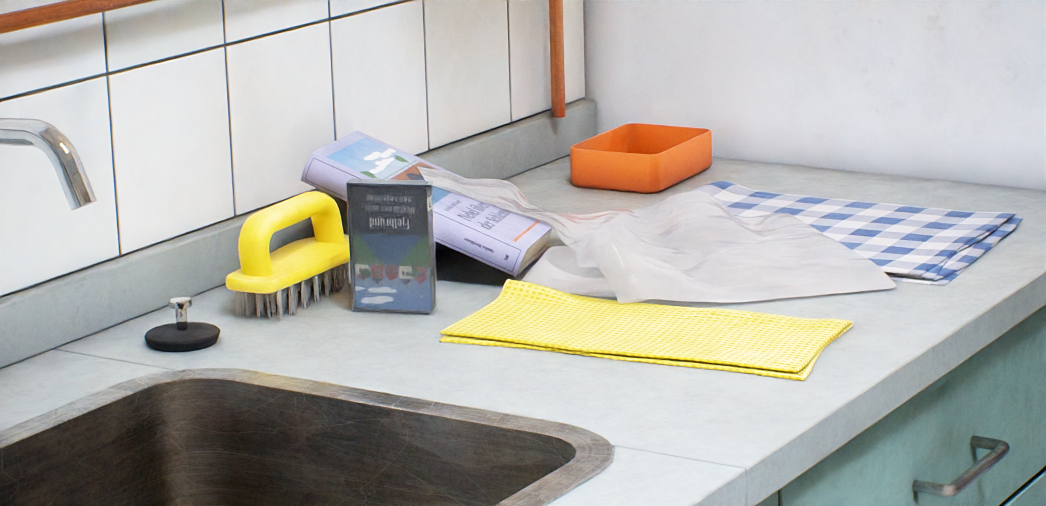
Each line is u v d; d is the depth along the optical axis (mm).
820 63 2461
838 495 1771
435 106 2363
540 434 1678
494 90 2452
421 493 1742
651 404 1741
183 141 2043
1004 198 2330
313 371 1840
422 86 2340
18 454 1692
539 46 2517
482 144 2420
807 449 1686
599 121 2615
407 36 2309
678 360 1835
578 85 2594
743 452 1635
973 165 2399
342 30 2219
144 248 2026
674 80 2555
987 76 2370
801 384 1778
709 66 2529
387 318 1977
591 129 2602
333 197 2213
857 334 1899
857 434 1759
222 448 1831
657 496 1557
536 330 1916
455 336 1913
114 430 1776
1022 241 2168
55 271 1925
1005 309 1996
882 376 1792
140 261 1992
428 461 1733
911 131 2426
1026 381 2094
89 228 1954
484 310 1970
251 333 1945
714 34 2518
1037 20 2331
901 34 2408
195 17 2039
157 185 2020
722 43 2515
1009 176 2381
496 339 1894
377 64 2272
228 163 2097
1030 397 2107
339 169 2064
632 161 2382
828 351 1857
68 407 1760
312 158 2067
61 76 1907
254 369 1849
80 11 1875
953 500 1974
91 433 1755
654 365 1833
